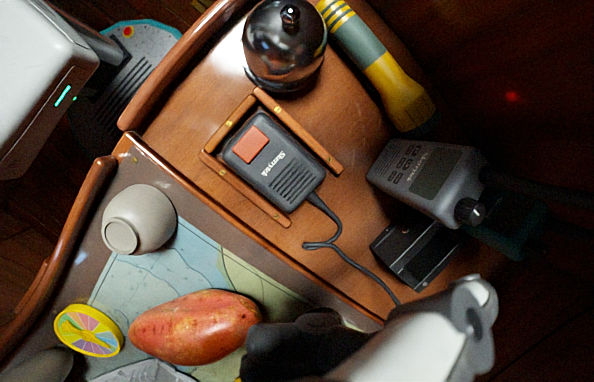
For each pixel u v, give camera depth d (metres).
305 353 0.084
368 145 0.240
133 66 0.661
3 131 0.216
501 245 0.163
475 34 0.136
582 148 0.131
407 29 0.193
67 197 0.976
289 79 0.176
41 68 0.201
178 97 0.200
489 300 0.058
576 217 0.177
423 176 0.162
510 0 0.102
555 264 0.262
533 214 0.146
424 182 0.158
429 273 0.240
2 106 0.205
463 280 0.072
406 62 0.220
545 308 0.259
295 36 0.141
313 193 0.228
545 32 0.101
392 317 0.060
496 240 0.167
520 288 0.303
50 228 0.999
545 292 0.270
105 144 0.718
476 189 0.134
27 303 0.206
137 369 0.280
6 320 0.729
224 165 0.216
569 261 0.233
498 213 0.178
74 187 0.968
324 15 0.174
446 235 0.242
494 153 0.232
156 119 0.203
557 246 0.231
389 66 0.184
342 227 0.255
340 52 0.209
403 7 0.171
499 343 0.276
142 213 0.182
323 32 0.151
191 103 0.204
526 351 0.247
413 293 0.317
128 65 0.656
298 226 0.256
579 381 0.212
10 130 0.220
